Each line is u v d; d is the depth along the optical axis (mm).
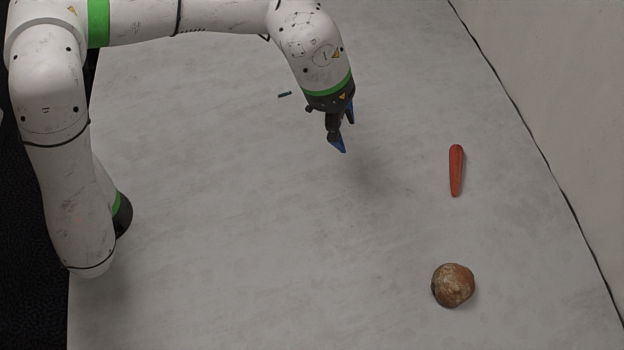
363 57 1414
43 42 500
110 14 621
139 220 1072
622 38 821
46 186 616
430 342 920
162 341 908
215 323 936
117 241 1038
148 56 1412
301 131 1237
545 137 1182
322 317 950
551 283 993
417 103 1305
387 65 1395
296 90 1325
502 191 1138
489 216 1095
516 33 1233
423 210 1103
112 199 979
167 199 1108
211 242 1044
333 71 763
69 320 920
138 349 895
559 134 1119
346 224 1078
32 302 1708
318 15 715
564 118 1084
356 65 1391
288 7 738
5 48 518
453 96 1326
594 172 1000
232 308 956
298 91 1323
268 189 1130
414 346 915
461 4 1519
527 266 1018
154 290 973
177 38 1463
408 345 916
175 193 1118
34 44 494
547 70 1118
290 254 1032
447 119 1273
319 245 1046
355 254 1035
